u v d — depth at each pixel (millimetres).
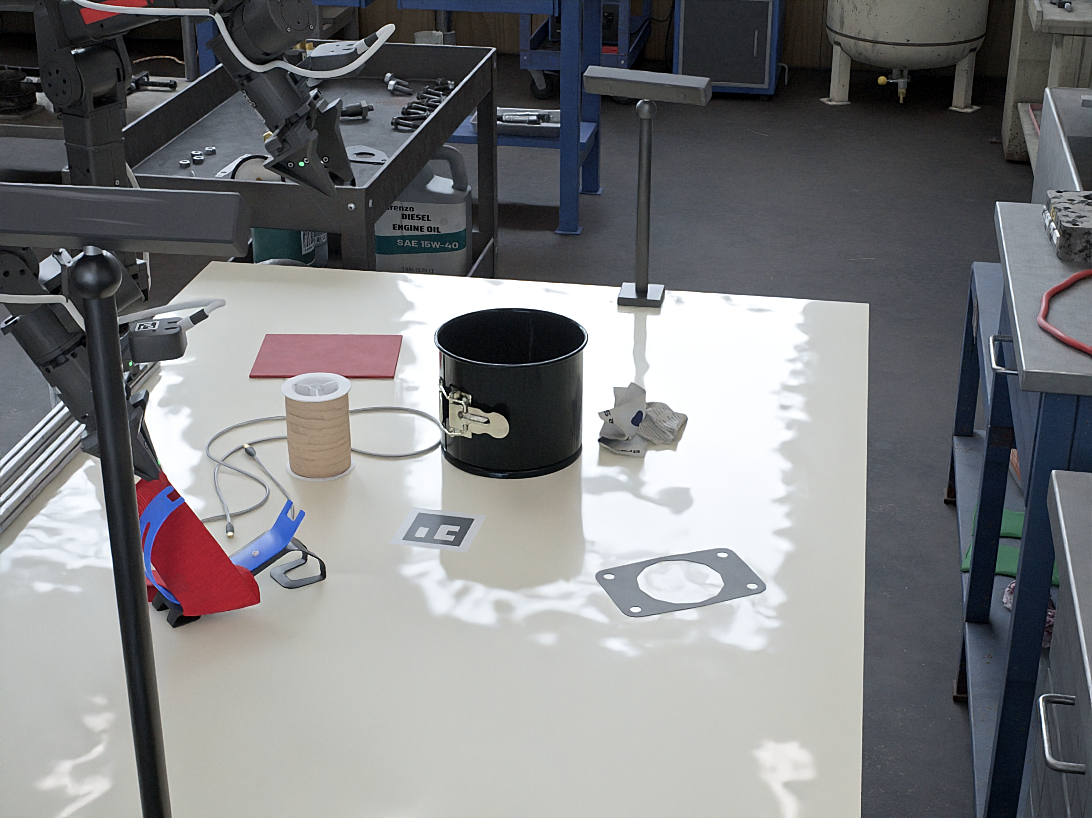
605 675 1547
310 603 1658
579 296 2403
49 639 1598
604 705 1504
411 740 1457
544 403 1868
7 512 1788
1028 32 5774
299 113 1767
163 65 7241
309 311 2349
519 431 1872
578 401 1912
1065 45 4484
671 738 1460
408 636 1605
